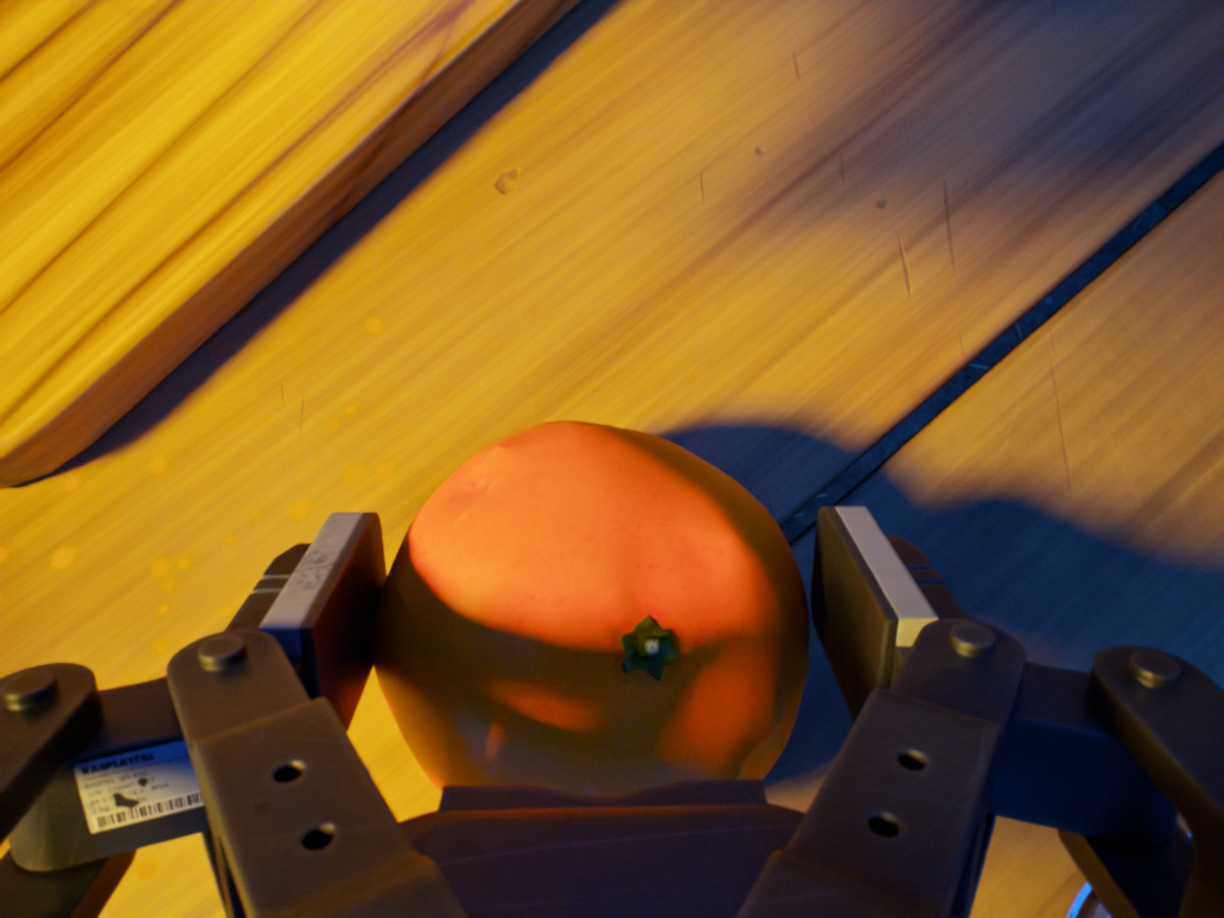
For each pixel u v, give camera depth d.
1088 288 0.195
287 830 0.074
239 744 0.084
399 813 0.167
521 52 0.202
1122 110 0.204
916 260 0.194
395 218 0.195
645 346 0.189
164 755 0.101
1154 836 0.104
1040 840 0.167
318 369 0.187
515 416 0.185
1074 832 0.106
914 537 0.180
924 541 0.180
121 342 0.170
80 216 0.175
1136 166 0.200
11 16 0.185
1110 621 0.177
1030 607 0.177
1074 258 0.195
